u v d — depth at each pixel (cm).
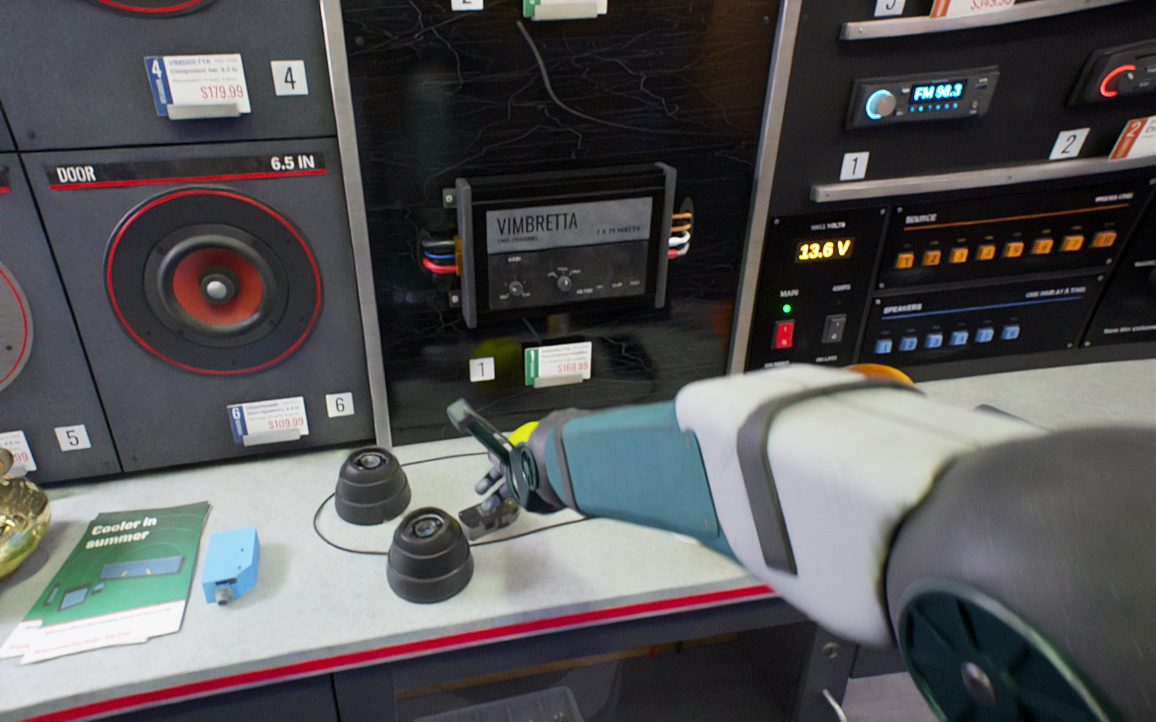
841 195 94.7
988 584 15.9
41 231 80.4
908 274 103.9
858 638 21.6
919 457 19.8
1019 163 99.6
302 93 78.9
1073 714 14.8
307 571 79.6
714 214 94.6
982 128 96.3
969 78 91.0
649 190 85.7
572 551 80.8
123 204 80.7
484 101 82.8
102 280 83.9
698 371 105.2
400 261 89.4
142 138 78.1
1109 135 100.1
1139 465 15.9
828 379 27.1
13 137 76.6
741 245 97.3
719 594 77.3
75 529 88.1
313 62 77.9
